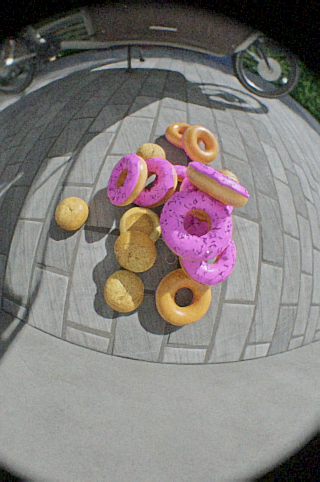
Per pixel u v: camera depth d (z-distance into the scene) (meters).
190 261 0.213
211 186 0.155
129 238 0.228
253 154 0.331
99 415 0.100
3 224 0.305
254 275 0.276
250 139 0.345
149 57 0.558
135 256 0.231
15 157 0.345
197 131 0.254
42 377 0.132
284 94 0.272
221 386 0.163
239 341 0.253
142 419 0.103
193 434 0.075
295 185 0.317
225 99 0.399
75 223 0.273
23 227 0.300
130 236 0.229
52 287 0.278
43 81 0.525
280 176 0.321
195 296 0.247
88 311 0.272
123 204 0.256
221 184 0.147
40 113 0.391
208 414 0.105
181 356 0.253
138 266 0.240
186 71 0.471
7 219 0.307
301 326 0.244
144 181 0.228
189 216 0.259
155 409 0.122
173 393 0.157
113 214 0.300
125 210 0.301
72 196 0.307
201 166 0.159
